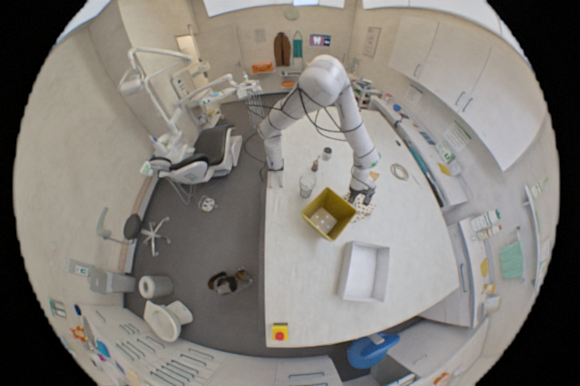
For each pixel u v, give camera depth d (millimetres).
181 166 948
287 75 2697
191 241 1426
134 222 1019
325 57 199
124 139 1250
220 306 1056
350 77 2064
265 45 2201
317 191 789
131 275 1085
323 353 773
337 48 2231
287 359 745
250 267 1290
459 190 702
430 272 473
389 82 1477
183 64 1573
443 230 583
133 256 1197
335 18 1594
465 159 661
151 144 1841
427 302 387
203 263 1295
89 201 706
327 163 896
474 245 446
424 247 556
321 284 535
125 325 436
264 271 579
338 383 347
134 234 955
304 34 1994
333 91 211
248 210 1633
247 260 1329
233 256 1349
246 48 2213
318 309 474
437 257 506
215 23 1547
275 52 2280
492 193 391
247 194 1750
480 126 351
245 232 1492
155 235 1326
